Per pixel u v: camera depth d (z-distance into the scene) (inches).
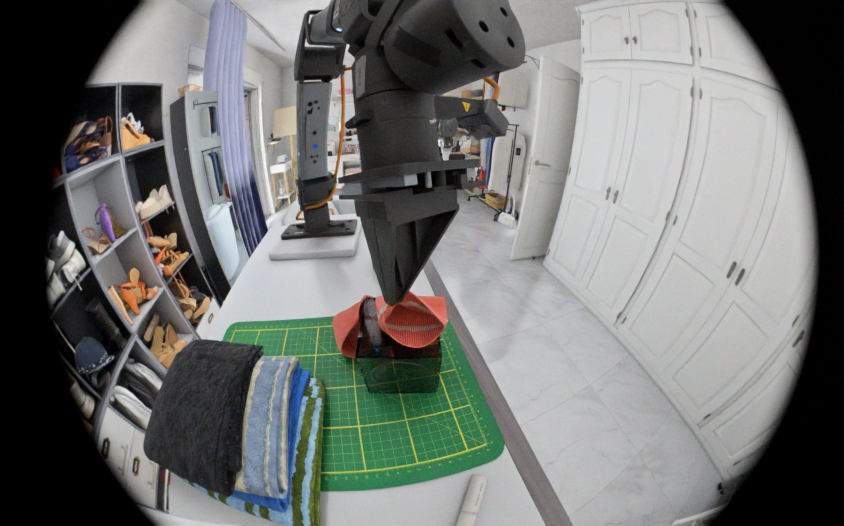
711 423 15.39
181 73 24.88
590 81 47.67
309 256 17.49
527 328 60.99
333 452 6.09
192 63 27.50
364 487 5.08
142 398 11.19
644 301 45.16
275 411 5.71
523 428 36.15
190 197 37.43
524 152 117.37
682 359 30.78
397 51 3.53
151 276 21.82
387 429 7.33
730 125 13.02
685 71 18.19
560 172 76.33
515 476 5.58
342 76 12.01
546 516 3.82
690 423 22.03
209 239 44.37
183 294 30.20
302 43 8.26
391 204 5.71
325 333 11.30
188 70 28.35
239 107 50.35
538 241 91.24
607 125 48.14
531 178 74.19
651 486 14.98
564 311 66.69
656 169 37.10
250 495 2.94
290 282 14.82
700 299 28.04
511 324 62.46
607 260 58.13
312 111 12.41
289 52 84.45
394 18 3.46
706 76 13.37
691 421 21.99
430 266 17.64
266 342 10.03
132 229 16.02
